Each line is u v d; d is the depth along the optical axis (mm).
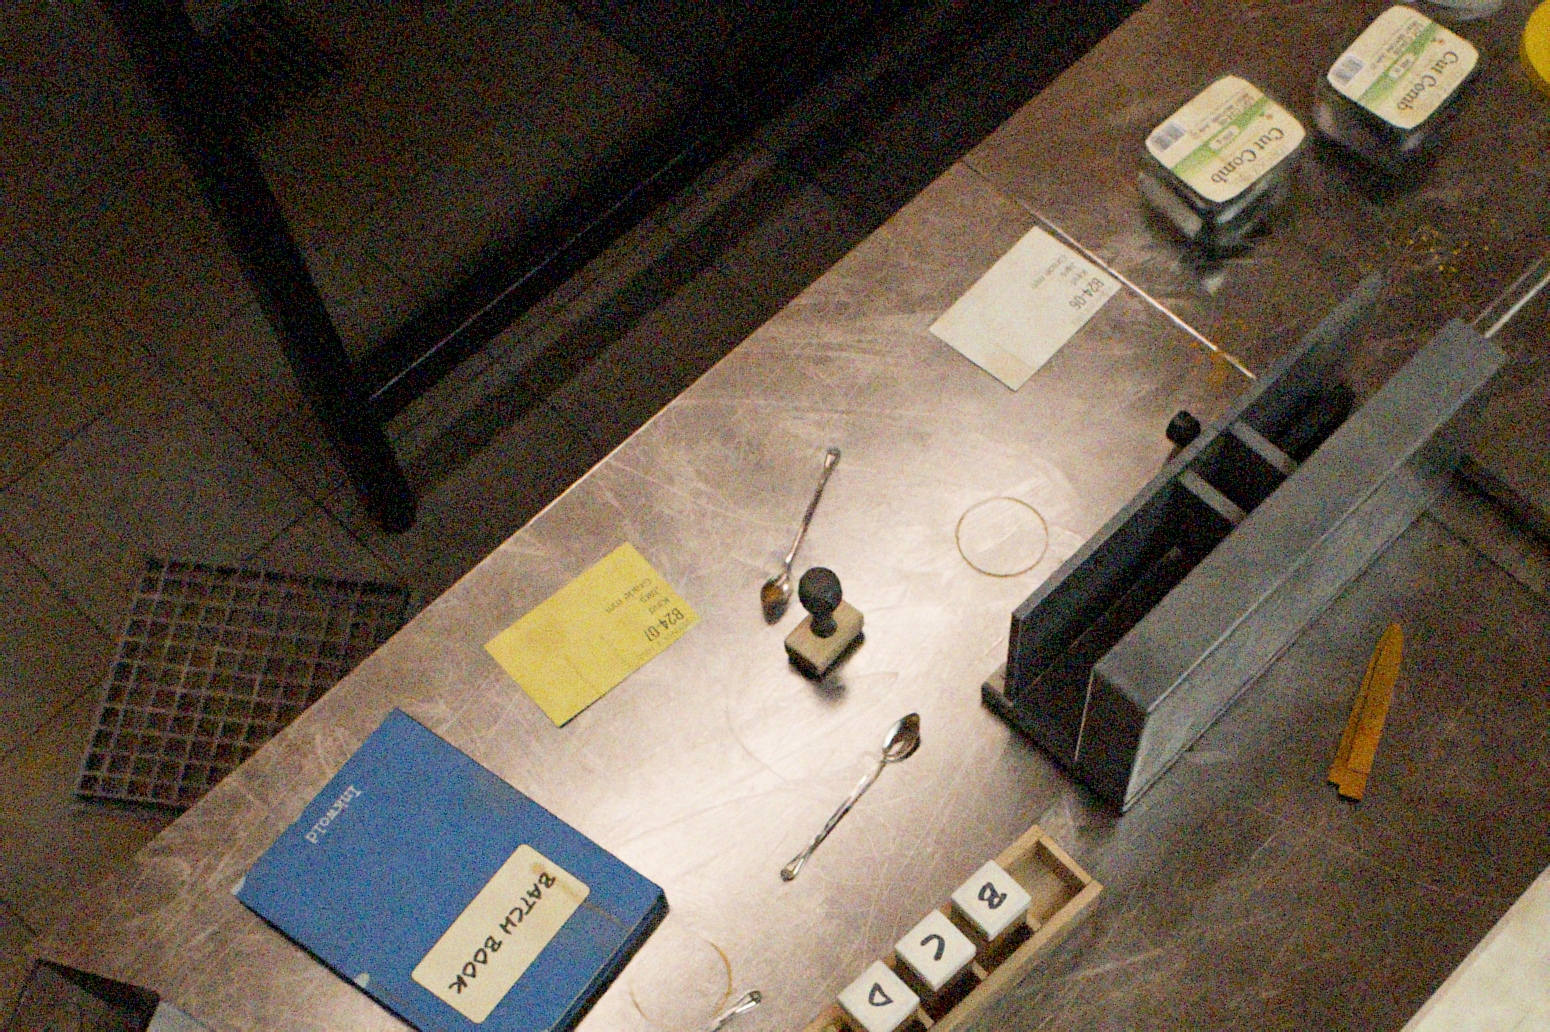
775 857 1077
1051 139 1255
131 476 2152
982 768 1098
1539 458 1172
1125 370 1194
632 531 1147
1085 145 1254
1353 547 1068
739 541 1146
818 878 1073
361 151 2314
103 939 1053
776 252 2274
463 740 1098
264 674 2070
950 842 1082
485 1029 1021
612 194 2021
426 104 2340
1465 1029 744
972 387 1187
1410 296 1217
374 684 1109
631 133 2331
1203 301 1213
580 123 2335
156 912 1059
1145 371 1194
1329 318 1058
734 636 1124
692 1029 1042
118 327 2220
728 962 1055
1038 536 1152
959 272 1217
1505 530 1159
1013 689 1067
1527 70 1279
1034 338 1200
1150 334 1203
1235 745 1106
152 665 2049
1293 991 1056
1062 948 1062
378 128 2326
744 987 1050
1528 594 1145
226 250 2260
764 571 1140
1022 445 1173
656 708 1107
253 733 2046
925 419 1179
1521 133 1264
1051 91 1269
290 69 2356
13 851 1995
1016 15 2399
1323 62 1282
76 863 1991
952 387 1187
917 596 1136
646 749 1098
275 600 2101
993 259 1221
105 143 2311
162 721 2049
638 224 2285
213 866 1069
